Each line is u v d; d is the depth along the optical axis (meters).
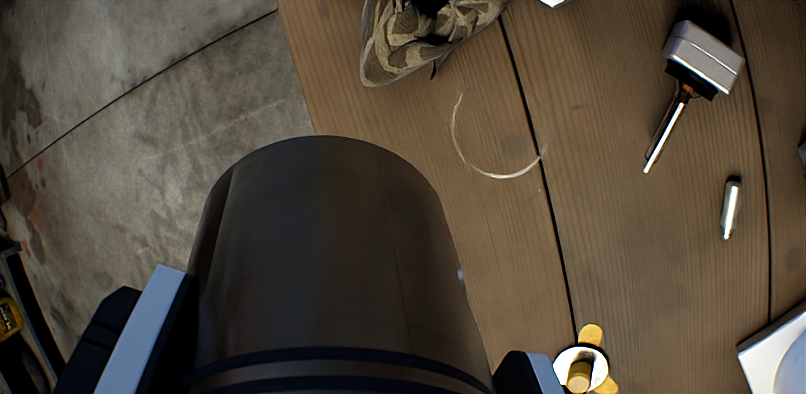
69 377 0.053
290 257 0.072
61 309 2.155
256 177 0.091
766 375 0.273
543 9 0.285
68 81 1.636
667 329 0.310
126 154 1.592
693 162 0.276
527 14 0.289
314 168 0.090
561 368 0.343
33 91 1.764
